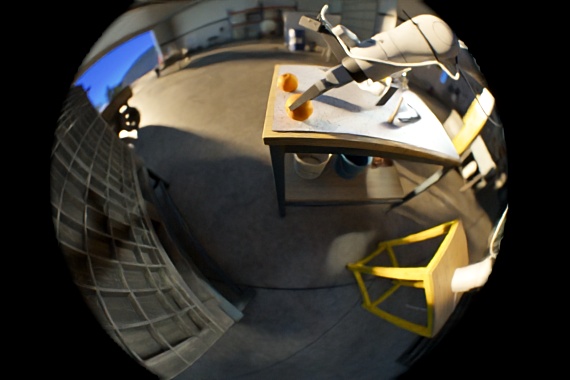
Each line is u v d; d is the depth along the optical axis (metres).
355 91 0.441
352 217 1.034
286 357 0.487
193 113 1.865
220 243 0.988
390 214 1.008
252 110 1.728
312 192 0.835
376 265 0.825
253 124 1.584
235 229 1.040
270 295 0.797
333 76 0.175
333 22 2.585
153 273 0.303
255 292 0.800
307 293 0.791
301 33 2.938
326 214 1.063
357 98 0.413
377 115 0.367
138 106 2.951
